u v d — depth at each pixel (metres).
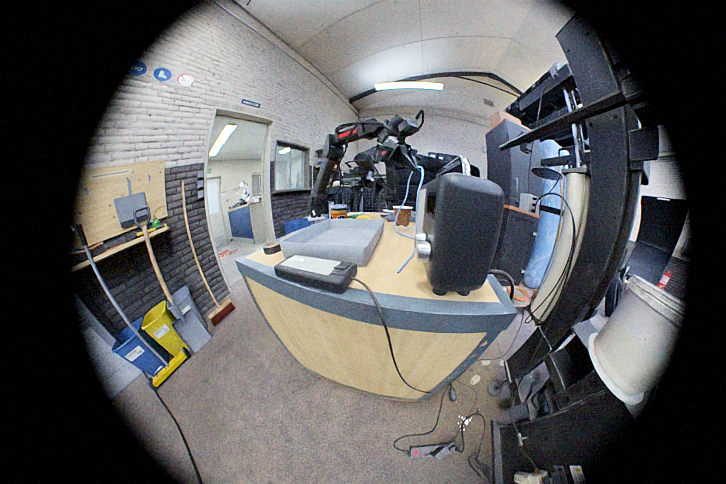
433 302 0.167
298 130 1.487
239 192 2.727
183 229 0.361
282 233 1.795
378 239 0.375
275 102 0.805
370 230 0.476
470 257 0.138
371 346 0.214
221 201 2.180
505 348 0.562
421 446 0.154
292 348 0.371
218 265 0.814
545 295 0.272
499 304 0.145
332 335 0.231
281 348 0.626
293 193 1.869
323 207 2.738
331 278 0.178
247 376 0.338
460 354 0.180
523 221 0.780
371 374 0.281
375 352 0.221
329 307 0.189
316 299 0.190
